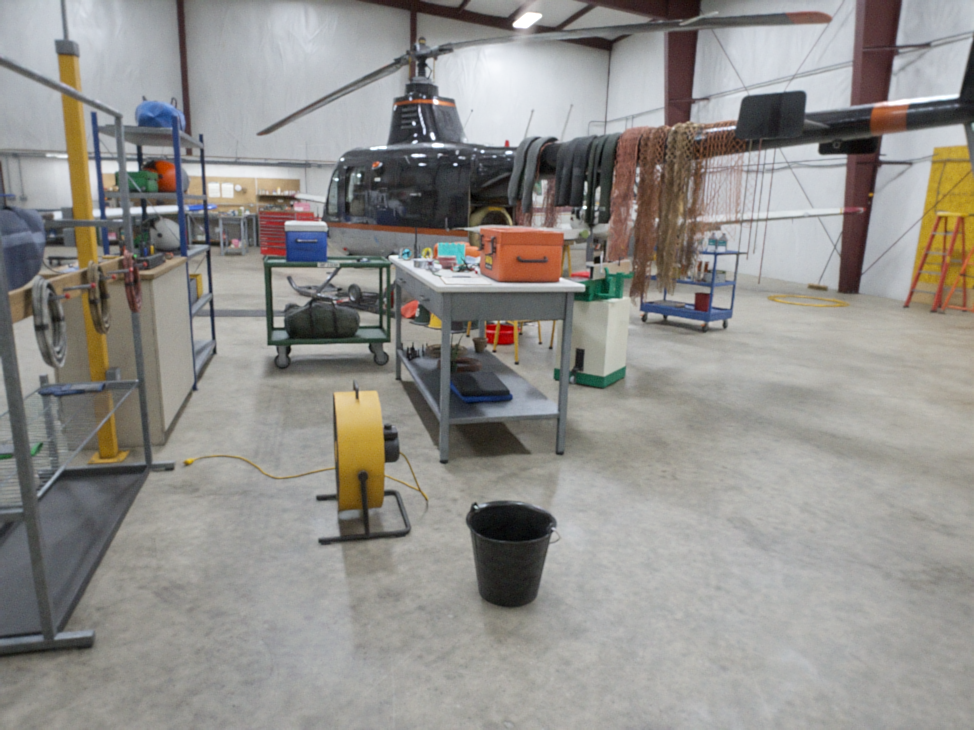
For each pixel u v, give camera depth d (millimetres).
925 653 1998
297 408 4219
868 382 5325
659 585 2340
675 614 2172
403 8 18856
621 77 20177
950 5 9872
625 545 2615
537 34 6618
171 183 4659
